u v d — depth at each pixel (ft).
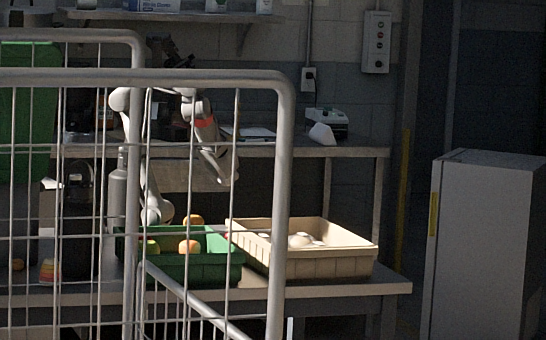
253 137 20.746
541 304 23.795
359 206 23.088
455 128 33.734
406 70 22.598
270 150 19.926
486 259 20.367
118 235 6.104
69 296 11.991
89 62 21.210
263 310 12.745
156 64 19.730
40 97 12.046
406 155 22.715
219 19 20.784
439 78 33.371
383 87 22.856
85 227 12.447
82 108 19.819
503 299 20.351
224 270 12.500
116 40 8.202
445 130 33.655
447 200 20.467
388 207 23.263
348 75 22.620
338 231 13.707
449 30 33.239
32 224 12.781
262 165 22.410
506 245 20.227
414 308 23.160
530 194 19.995
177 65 21.668
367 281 12.970
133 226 8.434
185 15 20.605
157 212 13.645
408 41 22.521
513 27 33.776
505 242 20.227
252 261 13.199
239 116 20.406
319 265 12.809
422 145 33.532
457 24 33.222
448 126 33.617
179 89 13.458
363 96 22.769
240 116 22.084
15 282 12.240
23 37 7.987
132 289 8.501
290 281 12.773
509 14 33.680
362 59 22.587
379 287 12.939
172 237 13.526
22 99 11.995
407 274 25.504
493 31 33.617
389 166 23.138
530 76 34.161
